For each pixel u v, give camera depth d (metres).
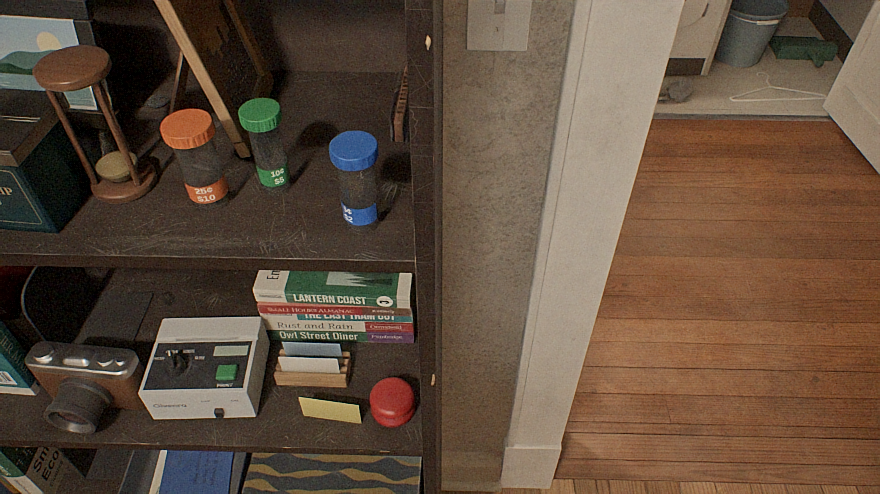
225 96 0.581
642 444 1.619
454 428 1.400
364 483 1.038
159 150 0.631
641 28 0.712
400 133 0.626
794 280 1.987
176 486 1.088
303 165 0.615
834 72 2.791
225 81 0.597
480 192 0.914
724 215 2.185
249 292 0.936
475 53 0.760
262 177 0.571
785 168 2.353
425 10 0.363
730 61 2.811
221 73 0.592
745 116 2.568
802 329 1.860
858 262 2.037
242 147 0.610
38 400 0.816
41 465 1.051
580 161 0.846
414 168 0.445
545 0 0.712
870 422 1.658
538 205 0.929
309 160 0.620
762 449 1.609
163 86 0.708
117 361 0.755
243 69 0.641
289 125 0.658
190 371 0.772
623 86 0.764
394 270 0.539
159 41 0.709
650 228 2.144
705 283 1.980
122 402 0.795
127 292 0.931
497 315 1.114
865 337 1.840
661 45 0.726
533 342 1.135
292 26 0.692
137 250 0.539
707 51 2.661
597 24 0.710
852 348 1.814
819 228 2.141
